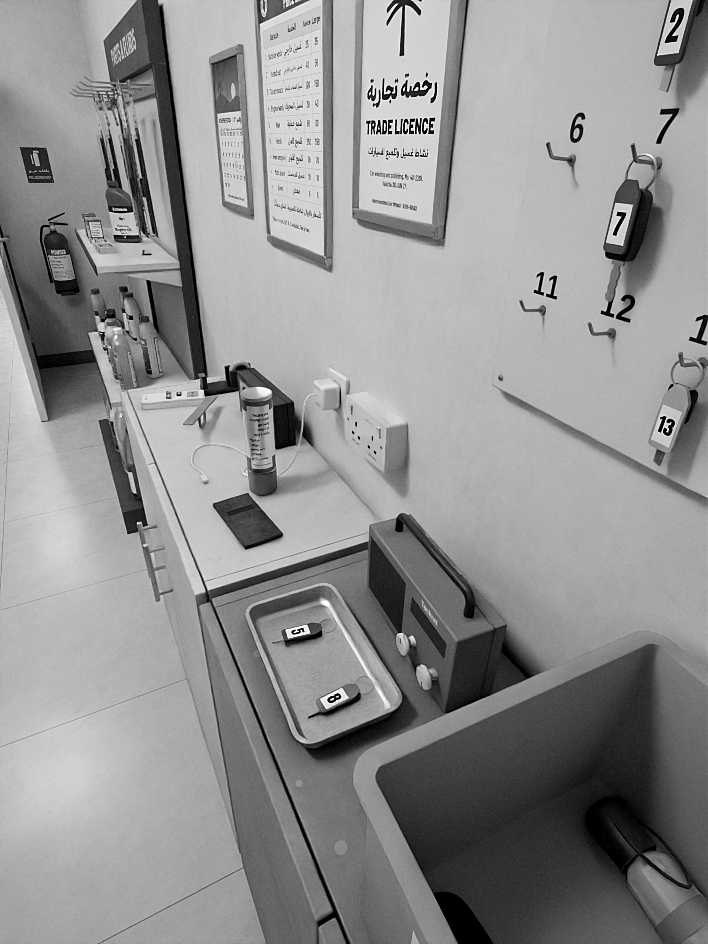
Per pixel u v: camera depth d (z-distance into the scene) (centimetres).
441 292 73.4
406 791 43.3
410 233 76.8
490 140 59.8
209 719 117.5
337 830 56.4
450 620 64.2
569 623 65.3
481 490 75.1
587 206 49.3
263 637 77.6
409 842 48.2
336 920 50.1
